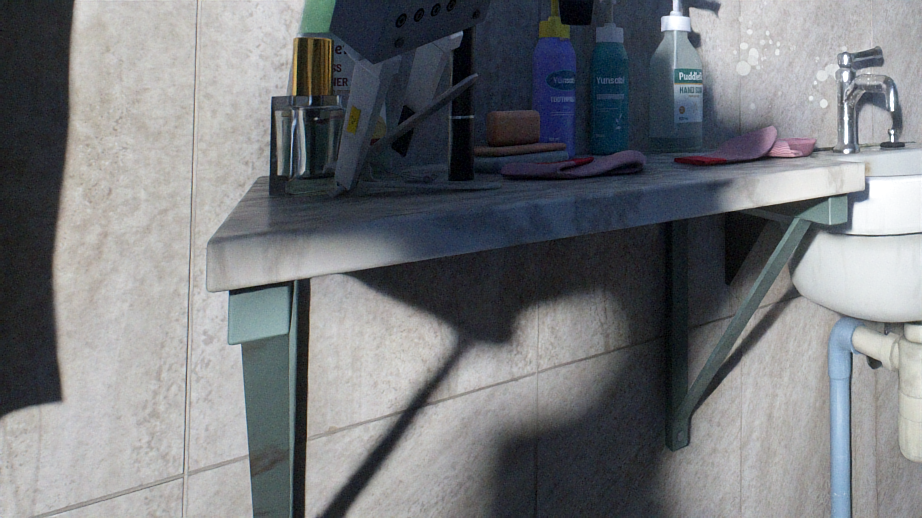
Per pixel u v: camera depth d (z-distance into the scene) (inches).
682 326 34.62
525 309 30.18
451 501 27.87
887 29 48.23
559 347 31.17
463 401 28.31
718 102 37.82
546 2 31.34
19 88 20.30
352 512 25.55
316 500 24.81
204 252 22.97
